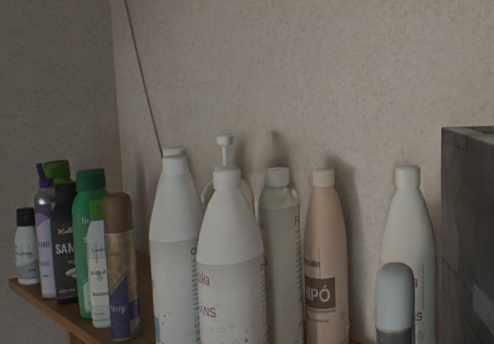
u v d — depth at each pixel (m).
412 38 0.757
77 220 0.908
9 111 1.147
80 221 0.908
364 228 0.850
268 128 0.975
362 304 0.869
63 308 0.974
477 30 0.692
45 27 1.194
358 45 0.821
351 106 0.842
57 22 1.213
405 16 0.761
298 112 0.920
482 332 0.448
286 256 0.757
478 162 0.443
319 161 0.899
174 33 1.139
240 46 1.002
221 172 0.671
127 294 0.850
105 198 0.829
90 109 1.281
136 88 1.264
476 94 0.702
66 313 0.954
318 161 0.901
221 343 0.668
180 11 1.117
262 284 0.703
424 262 0.638
